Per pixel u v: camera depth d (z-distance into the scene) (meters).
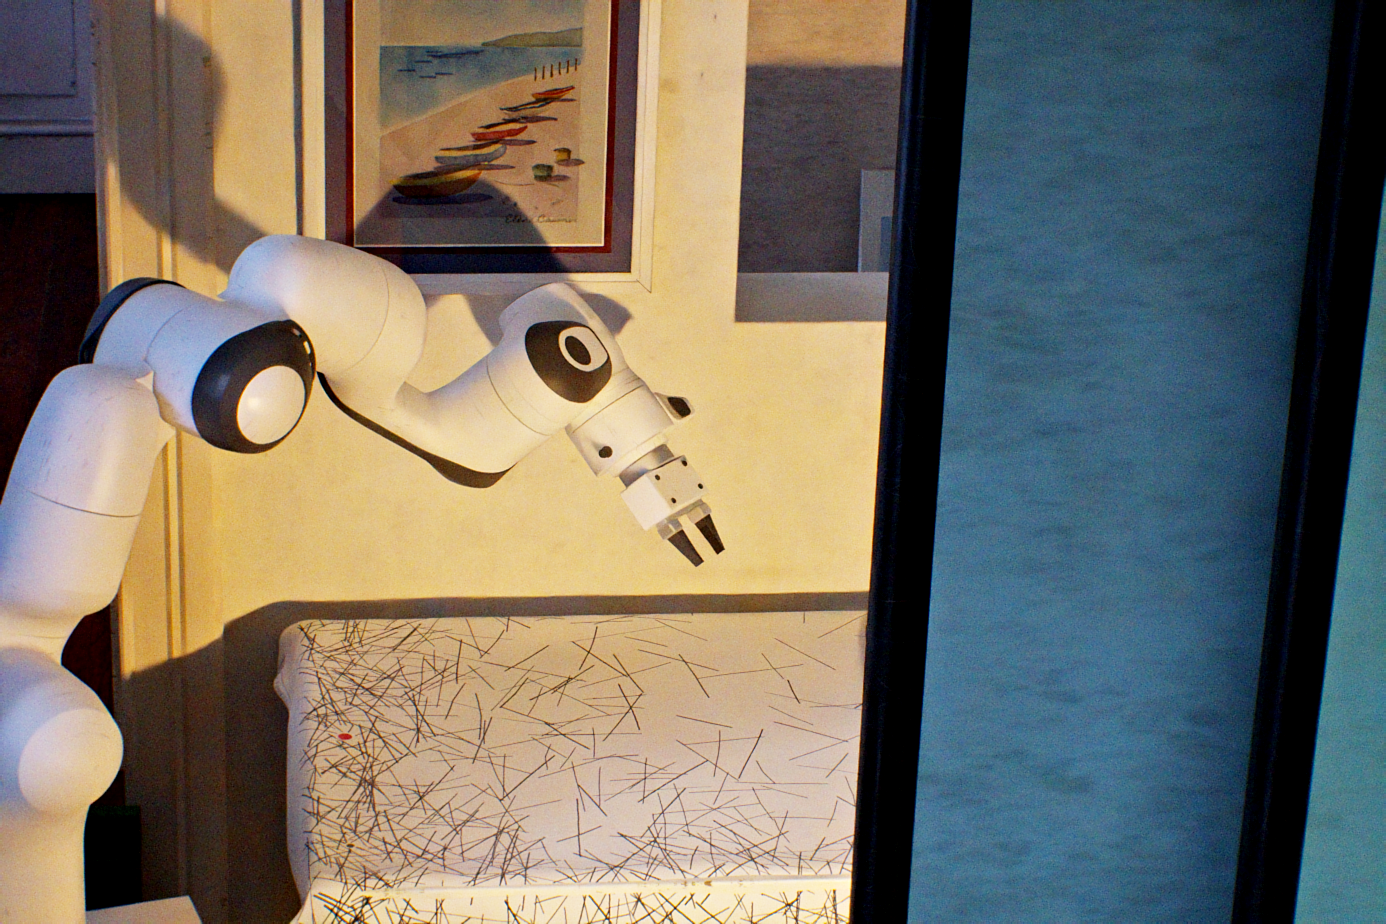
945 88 1.144
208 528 3.511
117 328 2.852
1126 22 1.145
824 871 3.090
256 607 3.587
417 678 3.409
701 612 3.649
